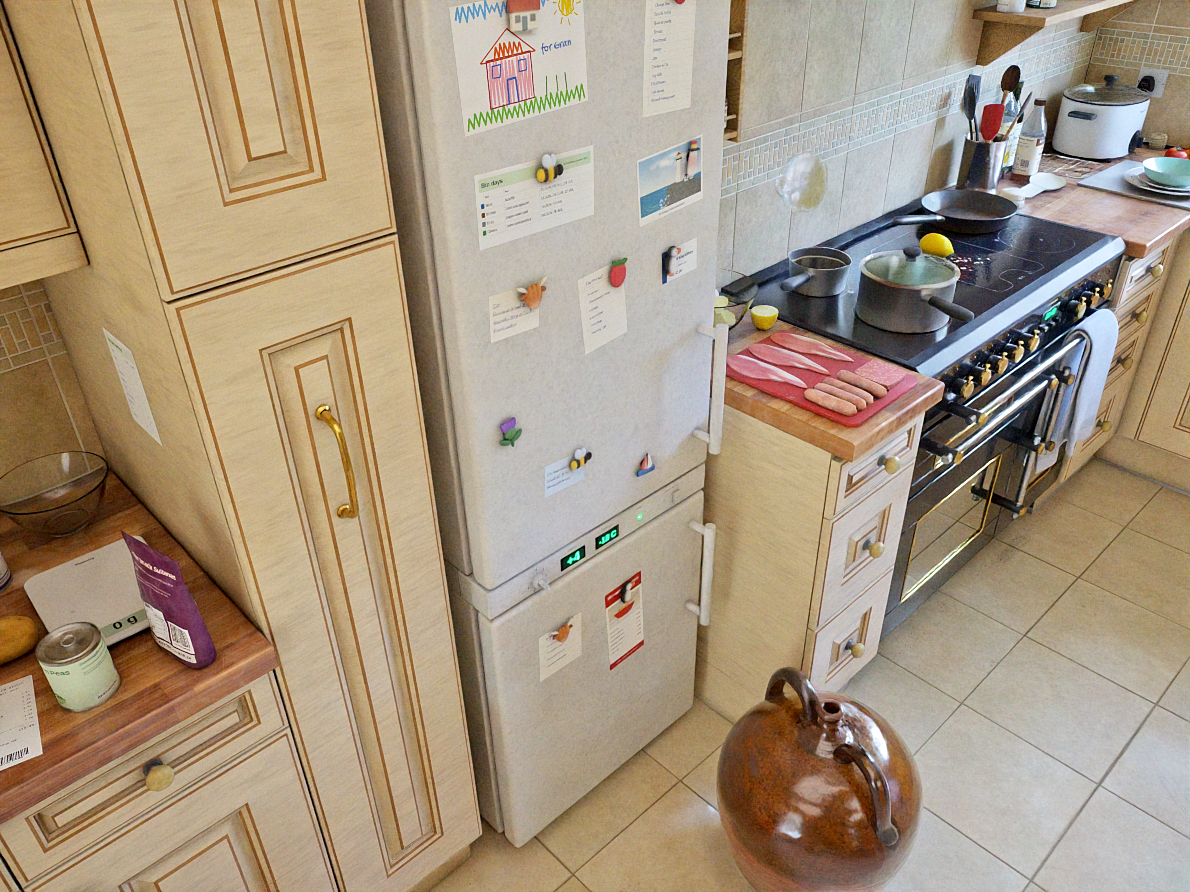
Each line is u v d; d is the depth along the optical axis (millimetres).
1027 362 2232
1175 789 2098
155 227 979
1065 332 2348
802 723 1780
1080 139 2962
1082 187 2779
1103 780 2124
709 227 1571
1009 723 2262
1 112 1057
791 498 1820
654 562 1864
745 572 2011
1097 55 3151
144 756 1239
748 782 1745
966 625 2542
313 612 1335
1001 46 2574
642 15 1289
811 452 1734
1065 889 1907
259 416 1151
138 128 930
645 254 1486
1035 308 2134
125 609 1308
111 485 1595
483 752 1856
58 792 1161
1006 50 2569
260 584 1251
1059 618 2557
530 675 1719
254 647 1265
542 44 1192
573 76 1247
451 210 1197
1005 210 2544
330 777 1494
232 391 1113
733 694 2223
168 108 942
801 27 2054
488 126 1184
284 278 1102
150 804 1267
